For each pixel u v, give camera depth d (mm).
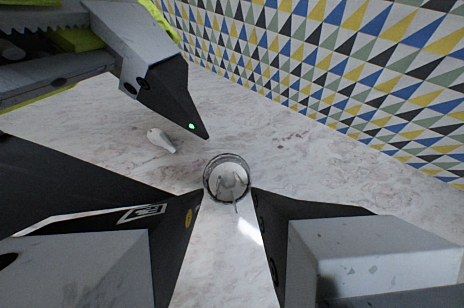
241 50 314
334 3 179
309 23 208
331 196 240
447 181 268
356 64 213
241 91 388
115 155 254
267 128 318
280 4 211
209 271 176
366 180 262
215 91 380
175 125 304
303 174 260
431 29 152
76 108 311
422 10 146
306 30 217
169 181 235
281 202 50
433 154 246
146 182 231
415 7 148
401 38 169
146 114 315
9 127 271
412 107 213
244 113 340
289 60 268
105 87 357
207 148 277
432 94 190
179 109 81
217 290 167
